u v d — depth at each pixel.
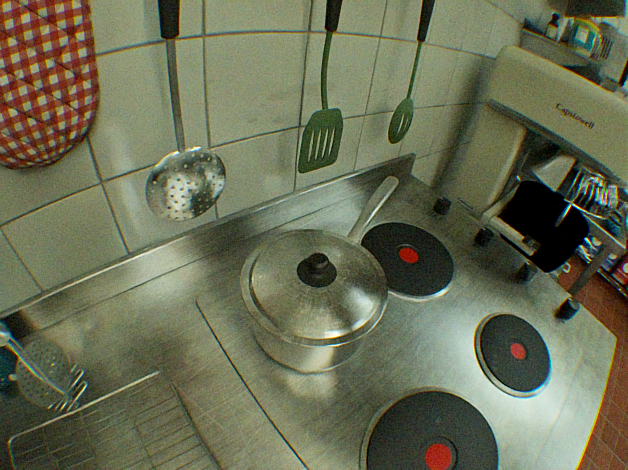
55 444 0.228
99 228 0.348
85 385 0.295
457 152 0.946
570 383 0.359
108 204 0.341
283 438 0.301
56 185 0.274
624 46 0.799
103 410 0.282
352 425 0.318
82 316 0.370
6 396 0.242
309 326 0.305
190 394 0.326
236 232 0.509
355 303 0.329
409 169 0.763
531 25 0.751
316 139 0.418
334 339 0.303
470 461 0.277
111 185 0.328
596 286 1.822
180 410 0.308
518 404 0.339
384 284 0.365
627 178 0.427
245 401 0.332
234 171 0.449
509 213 0.755
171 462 0.259
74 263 0.345
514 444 0.295
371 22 0.420
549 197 0.788
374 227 0.579
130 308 0.399
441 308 0.462
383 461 0.280
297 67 0.401
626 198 0.780
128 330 0.372
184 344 0.375
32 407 0.249
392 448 0.292
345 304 0.325
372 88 0.521
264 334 0.328
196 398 0.324
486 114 0.679
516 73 0.550
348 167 0.624
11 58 0.142
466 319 0.449
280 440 0.302
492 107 0.646
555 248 0.640
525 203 0.679
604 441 0.930
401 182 0.744
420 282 0.488
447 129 0.803
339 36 0.405
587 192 0.825
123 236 0.382
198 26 0.280
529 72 0.524
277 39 0.352
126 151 0.318
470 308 0.466
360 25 0.412
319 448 0.294
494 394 0.353
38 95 0.180
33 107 0.182
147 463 0.251
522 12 0.676
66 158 0.268
